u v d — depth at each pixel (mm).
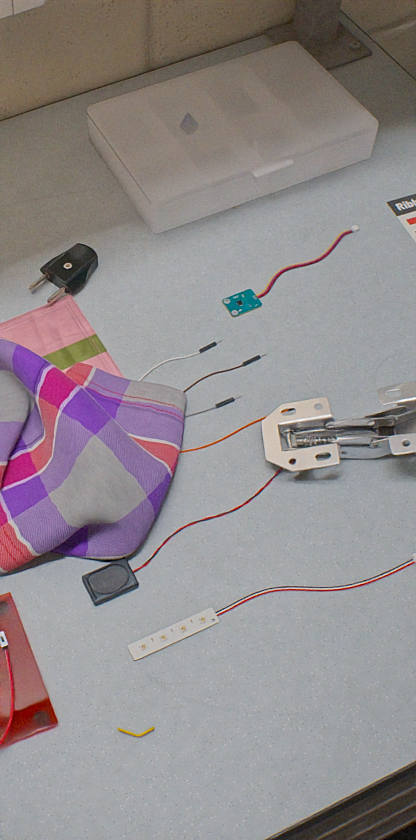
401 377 677
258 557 604
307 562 599
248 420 665
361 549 602
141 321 723
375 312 713
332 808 514
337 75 879
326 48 898
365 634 569
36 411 669
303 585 590
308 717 543
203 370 692
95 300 738
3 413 656
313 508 621
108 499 590
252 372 688
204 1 870
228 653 568
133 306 732
